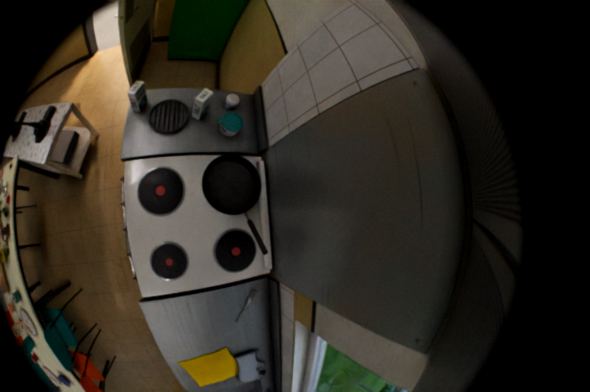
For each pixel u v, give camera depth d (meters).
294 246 0.580
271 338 0.814
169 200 0.556
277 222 0.668
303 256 0.538
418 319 0.187
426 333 0.159
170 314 0.582
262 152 0.702
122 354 1.062
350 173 0.337
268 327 0.799
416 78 0.116
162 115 0.522
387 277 0.270
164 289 0.563
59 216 0.790
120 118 1.022
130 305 1.179
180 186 0.571
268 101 0.595
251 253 0.712
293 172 0.533
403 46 0.089
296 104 0.451
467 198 0.107
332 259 0.421
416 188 0.201
